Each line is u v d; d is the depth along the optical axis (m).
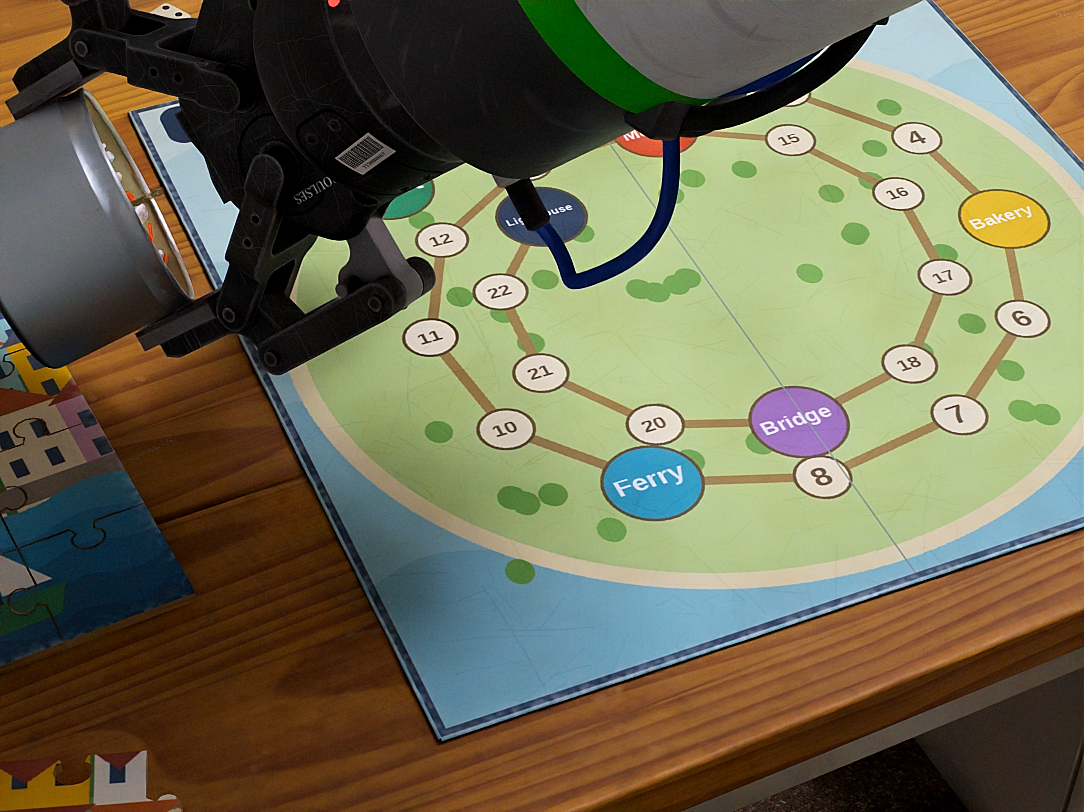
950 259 0.897
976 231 0.909
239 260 0.724
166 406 0.838
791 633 0.769
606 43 0.598
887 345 0.863
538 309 0.873
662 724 0.742
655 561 0.787
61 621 0.762
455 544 0.791
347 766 0.729
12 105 0.752
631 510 0.803
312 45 0.656
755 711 0.746
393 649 0.760
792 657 0.762
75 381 0.846
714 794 0.749
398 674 0.754
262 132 0.708
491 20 0.608
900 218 0.913
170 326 0.757
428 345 0.858
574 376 0.848
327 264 0.889
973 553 0.792
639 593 0.777
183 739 0.735
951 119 0.958
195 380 0.847
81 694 0.746
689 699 0.749
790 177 0.930
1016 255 0.899
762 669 0.758
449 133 0.637
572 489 0.809
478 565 0.784
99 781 0.718
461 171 0.929
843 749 0.852
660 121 0.623
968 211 0.917
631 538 0.794
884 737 0.860
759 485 0.812
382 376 0.847
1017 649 0.777
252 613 0.771
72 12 0.730
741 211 0.915
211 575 0.782
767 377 0.850
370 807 0.718
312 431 0.827
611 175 0.929
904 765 1.622
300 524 0.799
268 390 0.841
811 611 0.773
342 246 0.896
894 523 0.801
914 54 0.988
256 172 0.704
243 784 0.723
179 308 0.775
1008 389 0.848
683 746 0.736
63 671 0.753
